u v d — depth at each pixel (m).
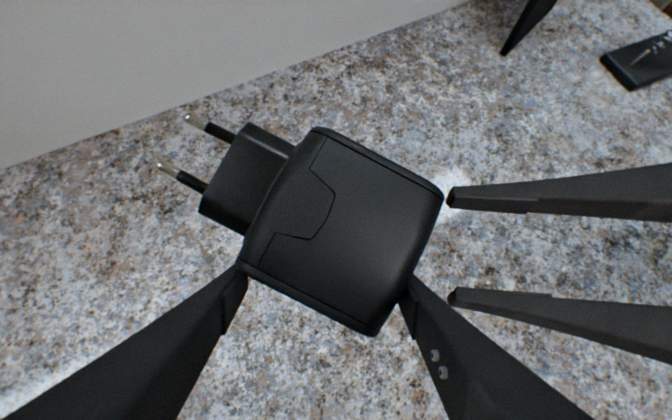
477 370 0.070
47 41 0.378
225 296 0.103
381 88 0.572
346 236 0.106
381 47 0.610
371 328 0.108
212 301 0.097
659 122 0.581
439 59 0.607
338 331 0.416
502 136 0.549
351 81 0.574
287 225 0.105
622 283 0.463
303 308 0.424
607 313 0.113
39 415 0.053
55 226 0.446
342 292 0.106
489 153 0.534
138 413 0.058
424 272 0.452
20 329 0.396
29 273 0.421
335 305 0.106
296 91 0.559
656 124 0.579
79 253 0.434
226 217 0.112
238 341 0.405
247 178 0.111
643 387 0.413
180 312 0.089
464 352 0.077
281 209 0.106
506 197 0.134
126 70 0.447
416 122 0.549
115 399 0.057
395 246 0.107
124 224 0.453
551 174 0.526
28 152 0.471
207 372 0.390
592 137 0.559
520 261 0.467
